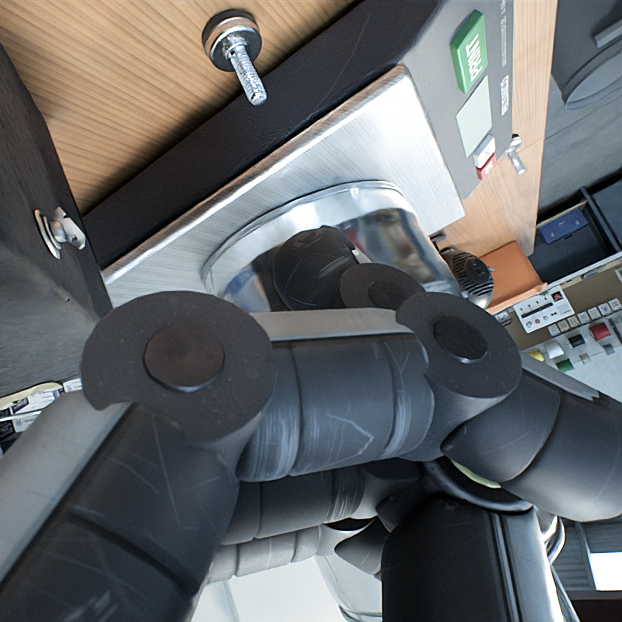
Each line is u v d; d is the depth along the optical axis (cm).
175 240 26.8
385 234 28.4
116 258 29.0
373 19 22.3
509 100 36.9
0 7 17.1
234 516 8.0
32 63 19.7
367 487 9.0
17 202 11.1
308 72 23.6
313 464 6.3
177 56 22.3
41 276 10.9
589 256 592.1
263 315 6.6
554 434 6.8
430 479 8.8
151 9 19.6
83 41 19.7
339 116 22.4
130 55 21.2
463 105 30.5
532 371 7.3
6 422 207.2
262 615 39.5
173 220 27.4
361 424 6.2
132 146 27.0
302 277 12.4
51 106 22.1
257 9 21.7
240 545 10.3
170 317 6.0
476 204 69.4
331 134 23.0
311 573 47.5
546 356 614.8
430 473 8.8
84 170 27.2
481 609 7.3
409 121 24.9
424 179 33.9
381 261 27.4
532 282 111.6
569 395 7.1
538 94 42.6
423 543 8.2
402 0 21.7
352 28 22.7
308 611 44.6
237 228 28.7
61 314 13.1
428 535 8.3
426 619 7.5
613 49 152.1
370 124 23.6
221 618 35.9
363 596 26.4
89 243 20.9
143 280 30.2
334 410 6.0
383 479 8.7
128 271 28.1
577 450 6.7
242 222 28.2
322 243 12.6
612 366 583.8
